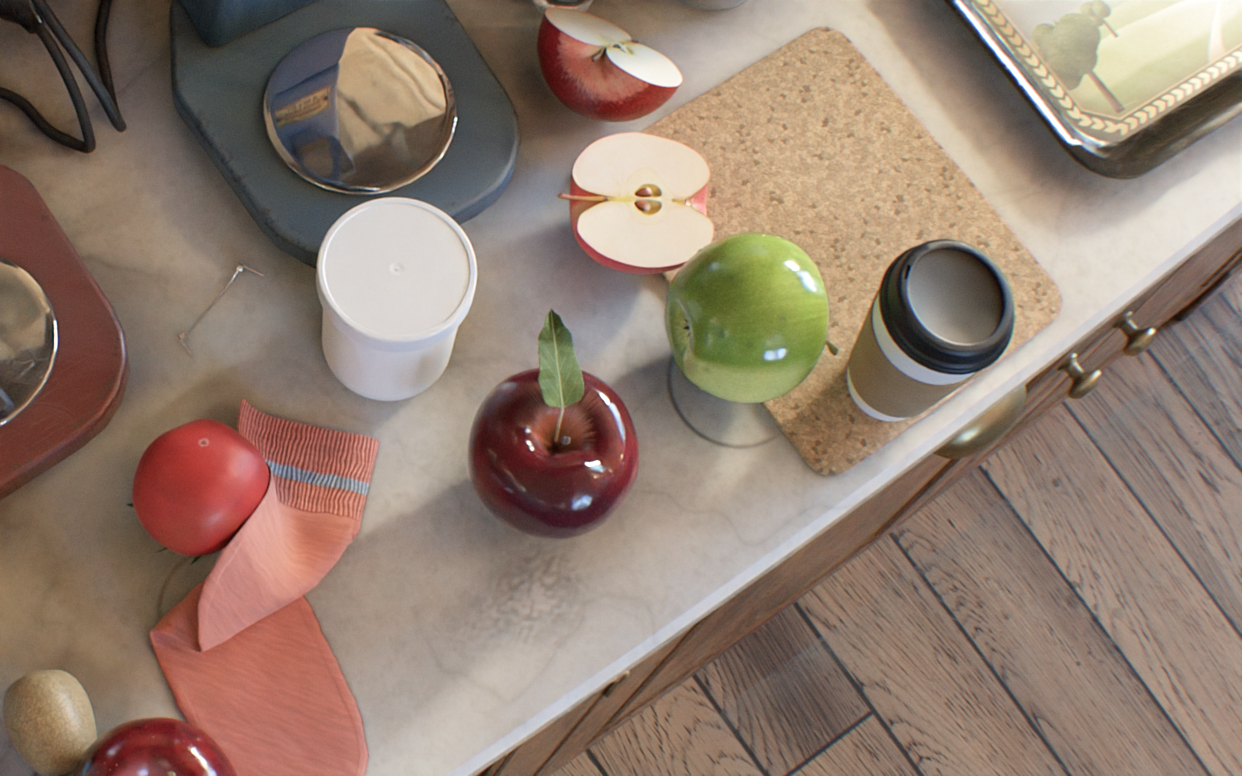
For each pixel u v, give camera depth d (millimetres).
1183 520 1806
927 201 910
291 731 807
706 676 1747
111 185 916
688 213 864
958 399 872
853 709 1733
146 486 796
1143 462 1831
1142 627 1761
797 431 861
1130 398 1860
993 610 1770
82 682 818
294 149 890
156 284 894
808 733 1724
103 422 847
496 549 843
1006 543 1798
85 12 956
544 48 899
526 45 948
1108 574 1784
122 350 854
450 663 822
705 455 860
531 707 814
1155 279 903
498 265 899
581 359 879
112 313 861
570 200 880
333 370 871
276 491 847
